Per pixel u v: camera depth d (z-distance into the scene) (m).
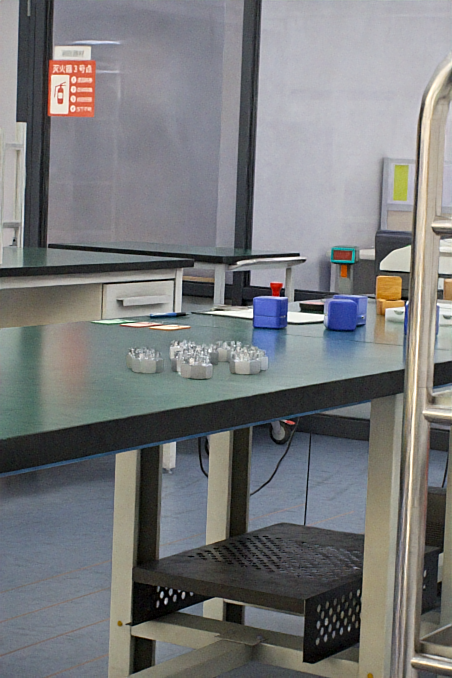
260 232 8.046
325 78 8.438
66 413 2.444
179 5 10.931
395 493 3.359
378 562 3.371
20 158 6.747
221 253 6.941
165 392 2.708
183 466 6.678
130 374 2.917
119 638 3.710
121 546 3.692
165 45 11.005
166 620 3.666
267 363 3.065
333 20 8.456
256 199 7.990
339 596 3.502
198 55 10.880
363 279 8.792
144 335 3.574
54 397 2.602
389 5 8.937
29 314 6.244
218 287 6.777
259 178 7.997
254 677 3.973
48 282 5.780
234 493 4.088
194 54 10.895
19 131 6.741
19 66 8.344
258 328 3.827
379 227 9.056
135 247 7.141
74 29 11.370
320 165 8.470
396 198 8.993
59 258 6.155
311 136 8.371
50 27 8.285
